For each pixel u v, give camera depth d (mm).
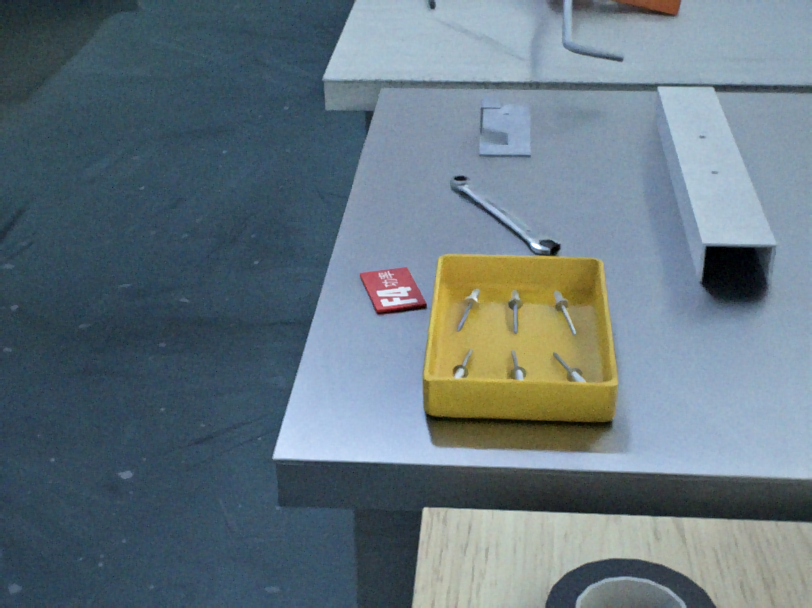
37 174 2859
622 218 774
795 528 511
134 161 2919
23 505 1790
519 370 602
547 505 560
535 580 486
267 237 2551
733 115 929
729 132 832
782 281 699
